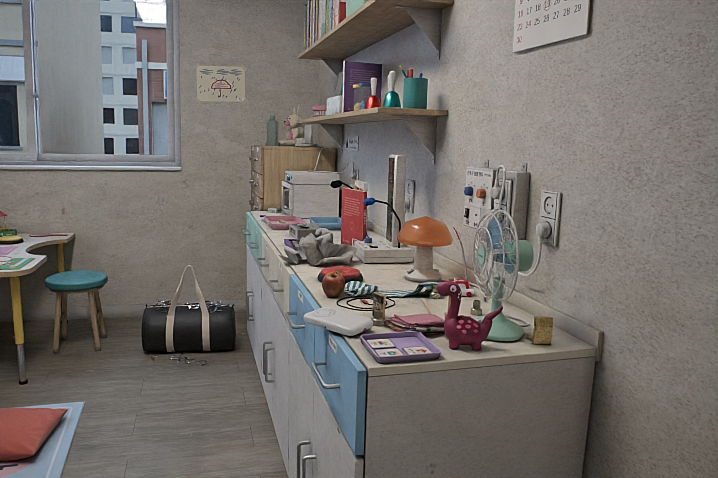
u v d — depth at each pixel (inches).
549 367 45.55
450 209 74.38
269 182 128.94
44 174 137.17
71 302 143.76
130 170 142.35
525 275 55.29
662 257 40.34
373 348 44.53
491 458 45.55
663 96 39.88
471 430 44.57
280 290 75.34
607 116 45.54
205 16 140.96
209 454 84.57
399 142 92.35
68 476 77.38
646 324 41.91
